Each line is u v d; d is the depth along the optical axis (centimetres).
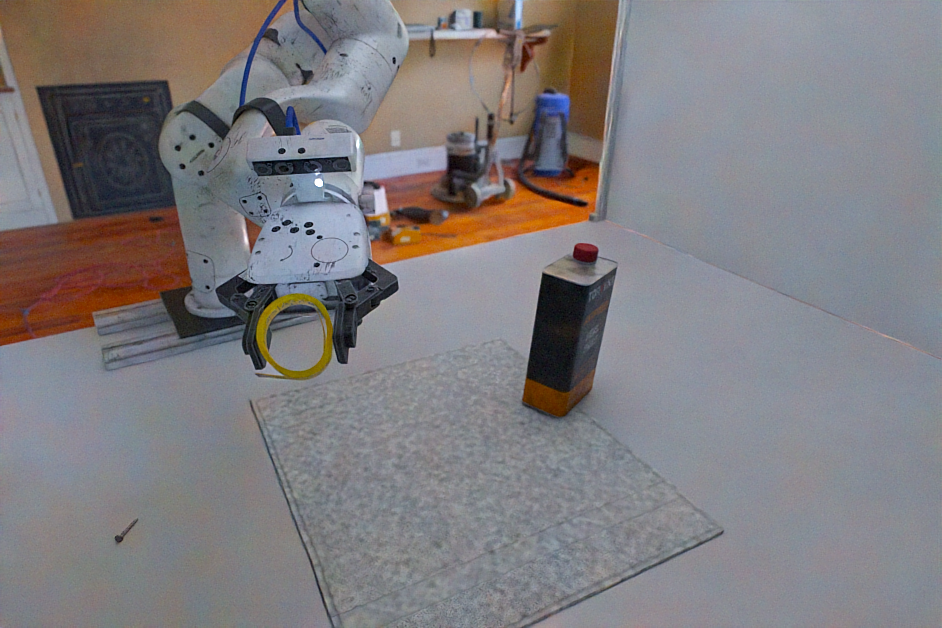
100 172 399.8
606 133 148.5
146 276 327.0
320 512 68.9
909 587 62.5
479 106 530.8
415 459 76.8
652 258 136.5
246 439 80.2
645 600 60.4
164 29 389.0
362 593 59.9
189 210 94.8
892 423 86.0
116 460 76.3
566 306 78.3
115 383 90.6
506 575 62.1
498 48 519.2
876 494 73.8
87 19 367.0
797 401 90.1
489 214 430.6
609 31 520.1
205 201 94.5
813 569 64.1
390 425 82.6
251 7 410.0
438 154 524.8
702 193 132.1
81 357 96.6
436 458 77.1
